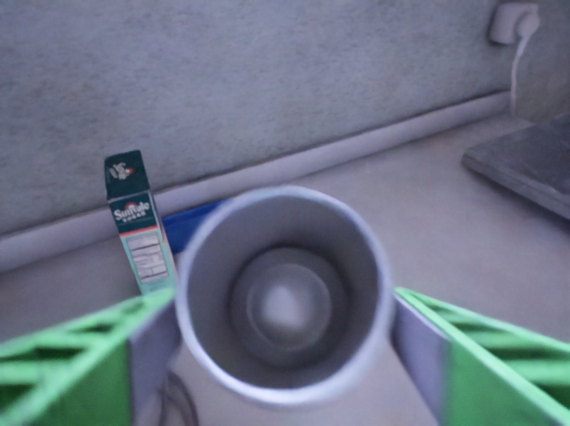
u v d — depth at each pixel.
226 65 0.519
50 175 0.487
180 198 0.581
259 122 0.594
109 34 0.433
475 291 0.461
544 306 0.440
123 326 0.084
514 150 0.600
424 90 0.733
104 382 0.070
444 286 0.468
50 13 0.398
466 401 0.071
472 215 0.578
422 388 0.091
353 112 0.676
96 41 0.431
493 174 0.581
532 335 0.077
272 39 0.530
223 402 0.363
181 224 0.577
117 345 0.076
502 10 0.698
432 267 0.495
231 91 0.543
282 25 0.526
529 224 0.557
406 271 0.490
